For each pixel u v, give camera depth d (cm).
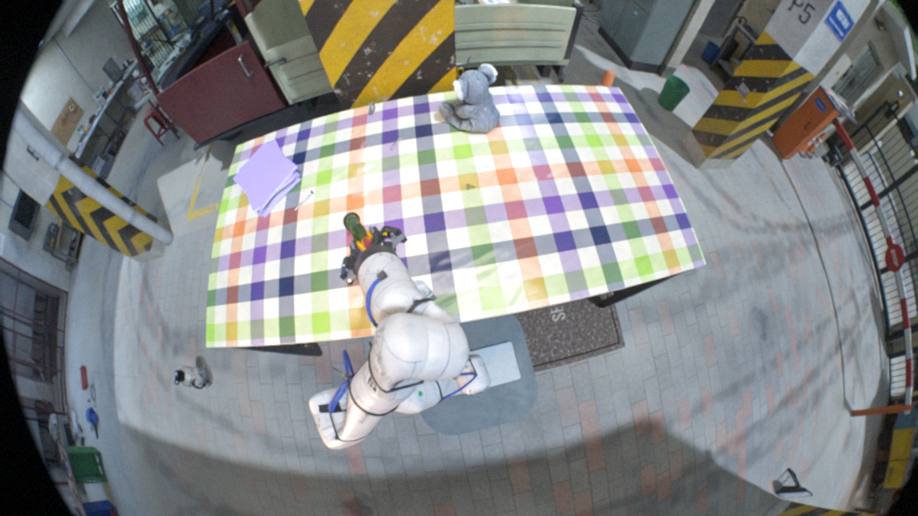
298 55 95.4
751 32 170.6
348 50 73.7
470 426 98.8
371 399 31.6
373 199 78.4
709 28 292.9
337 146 85.2
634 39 195.4
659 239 77.1
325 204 77.6
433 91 99.1
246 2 64.9
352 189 79.5
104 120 168.8
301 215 76.2
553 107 93.6
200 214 158.8
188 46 78.4
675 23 168.4
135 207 113.9
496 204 78.9
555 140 88.0
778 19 68.6
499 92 95.3
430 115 90.2
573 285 71.6
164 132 180.8
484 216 77.5
